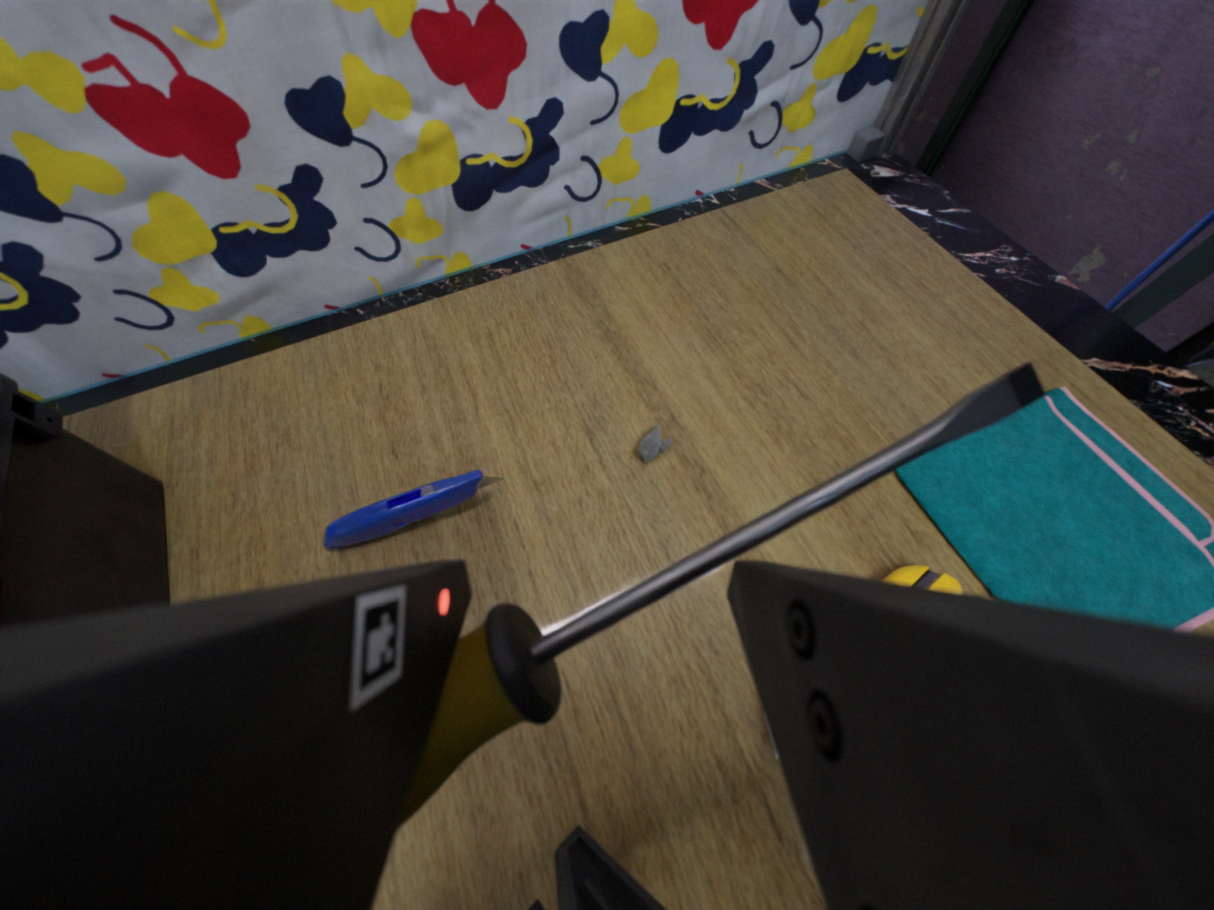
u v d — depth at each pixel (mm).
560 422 435
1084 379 428
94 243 387
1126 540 350
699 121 501
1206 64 848
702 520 382
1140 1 894
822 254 524
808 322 477
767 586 76
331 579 64
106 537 340
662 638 341
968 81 1147
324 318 517
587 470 410
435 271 527
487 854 287
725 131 523
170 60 320
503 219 507
